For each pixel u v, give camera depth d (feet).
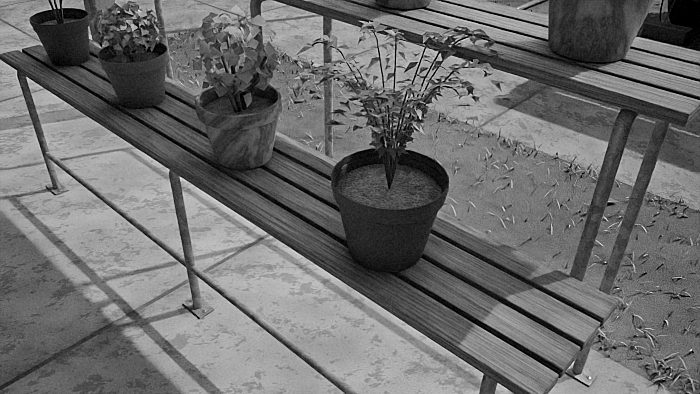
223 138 3.889
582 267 3.208
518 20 3.572
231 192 3.857
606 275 3.984
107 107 4.884
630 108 2.658
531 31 3.368
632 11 2.774
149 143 4.387
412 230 3.007
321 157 4.247
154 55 4.926
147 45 4.586
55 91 5.160
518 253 3.373
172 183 4.336
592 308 3.013
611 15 2.777
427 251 3.378
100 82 5.307
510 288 3.130
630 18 2.801
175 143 4.457
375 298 3.089
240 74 3.697
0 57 5.852
